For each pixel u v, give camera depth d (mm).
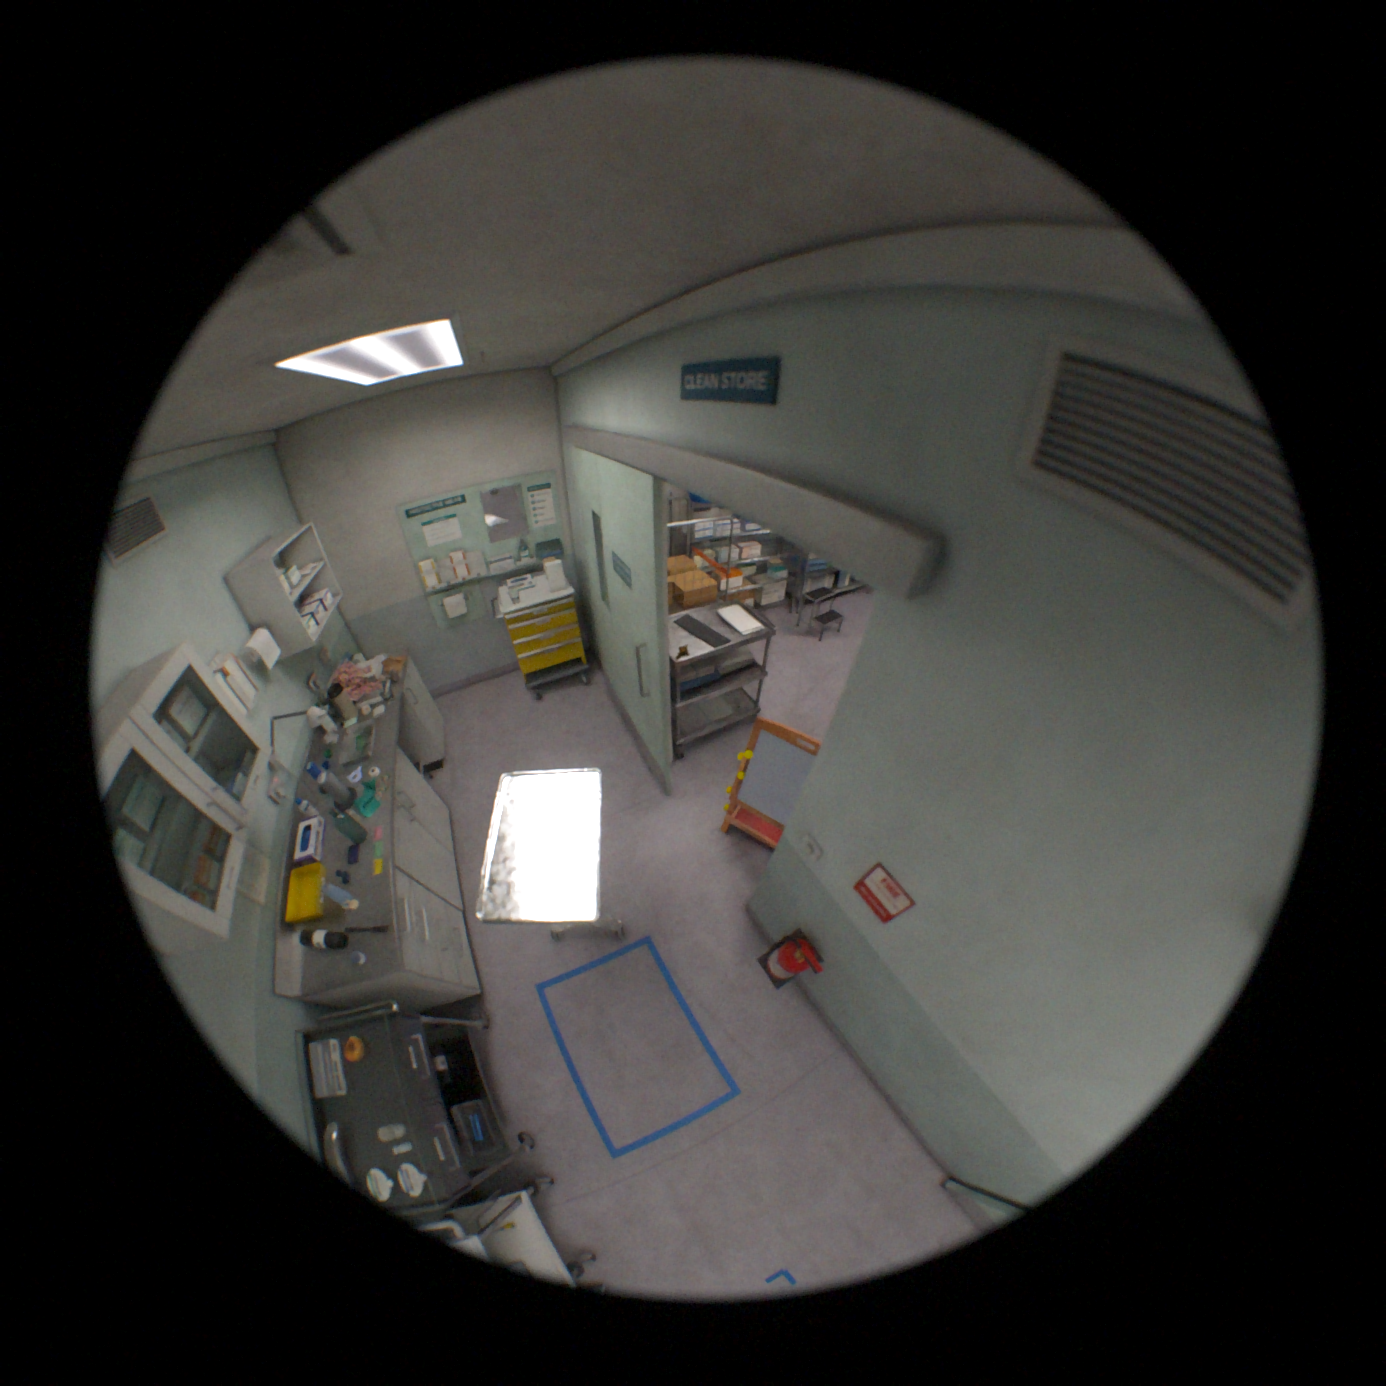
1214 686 211
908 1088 955
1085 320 202
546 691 3370
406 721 2223
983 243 222
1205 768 226
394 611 2551
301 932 825
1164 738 276
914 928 800
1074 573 349
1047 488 336
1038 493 356
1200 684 227
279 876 932
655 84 92
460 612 2809
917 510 533
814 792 1063
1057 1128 353
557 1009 1494
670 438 1140
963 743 585
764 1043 1430
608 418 1566
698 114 130
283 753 1249
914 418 468
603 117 125
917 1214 615
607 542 1971
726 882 2154
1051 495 341
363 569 2214
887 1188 762
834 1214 697
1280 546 112
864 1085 1214
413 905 1254
